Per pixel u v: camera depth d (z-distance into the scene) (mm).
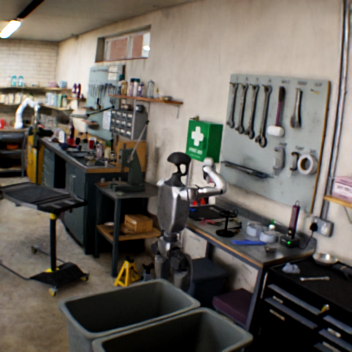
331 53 2055
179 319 1360
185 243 3422
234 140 2791
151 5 3561
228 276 2928
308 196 2230
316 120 2157
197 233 2501
